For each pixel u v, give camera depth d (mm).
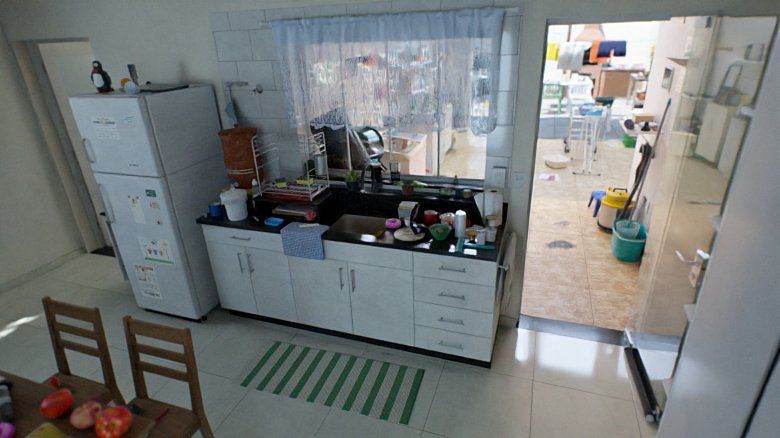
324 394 2659
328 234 2706
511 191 2786
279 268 2988
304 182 3056
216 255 3151
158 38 3233
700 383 1486
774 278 1108
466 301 2576
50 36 3585
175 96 2883
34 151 4059
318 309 3019
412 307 2732
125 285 3963
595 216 4940
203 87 3110
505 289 3088
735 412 1231
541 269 3932
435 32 2501
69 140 4283
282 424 2470
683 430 1590
